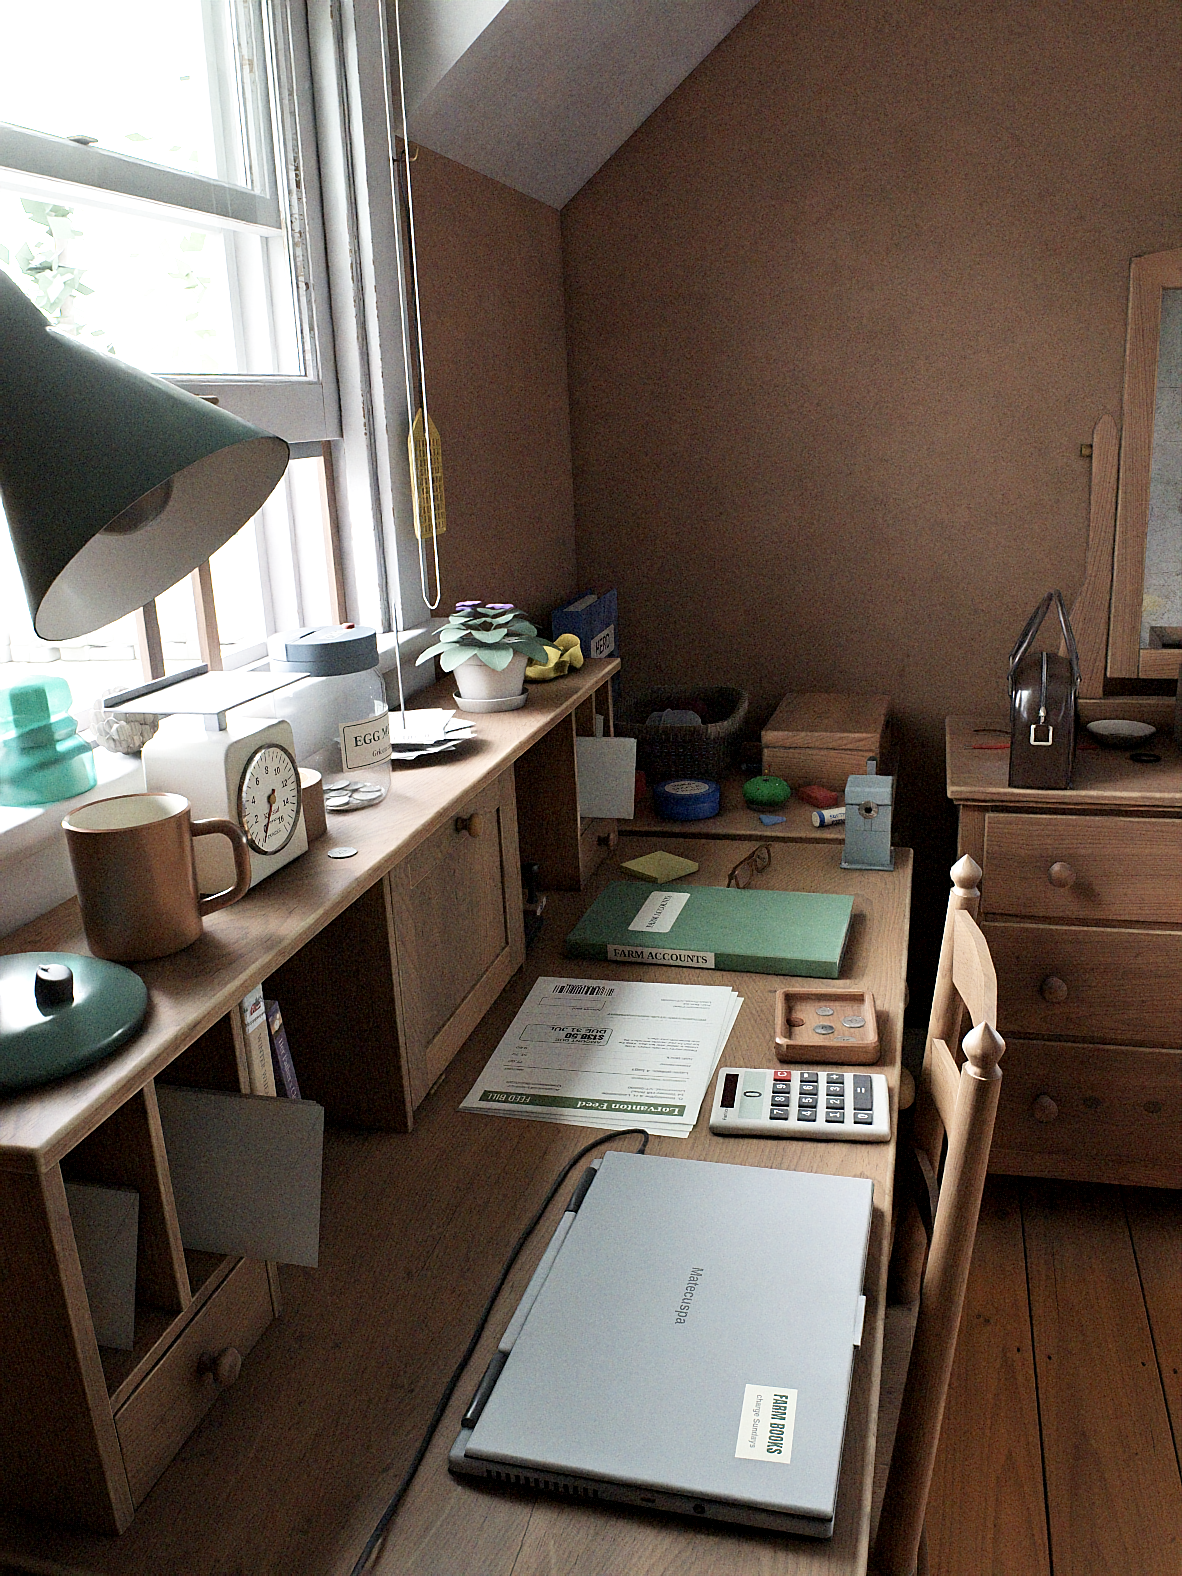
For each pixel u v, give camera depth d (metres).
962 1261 0.916
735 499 2.325
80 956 0.792
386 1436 0.790
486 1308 0.897
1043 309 2.108
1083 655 2.131
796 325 2.212
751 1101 1.133
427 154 1.663
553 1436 0.754
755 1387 0.785
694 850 1.816
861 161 2.111
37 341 0.599
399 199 1.583
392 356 1.538
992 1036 0.868
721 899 1.567
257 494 0.689
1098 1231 2.123
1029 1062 2.000
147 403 0.586
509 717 1.479
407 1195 1.041
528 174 2.000
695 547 2.368
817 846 1.810
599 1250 0.924
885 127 2.087
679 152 2.176
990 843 1.916
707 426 2.299
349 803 1.155
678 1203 0.975
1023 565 2.234
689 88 2.142
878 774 2.043
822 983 1.387
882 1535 1.008
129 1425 0.728
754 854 1.705
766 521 2.323
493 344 1.939
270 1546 0.711
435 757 1.322
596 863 1.751
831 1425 0.752
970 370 2.164
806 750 2.058
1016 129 2.040
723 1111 1.120
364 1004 1.102
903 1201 1.299
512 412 2.038
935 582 2.280
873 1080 1.159
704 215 2.196
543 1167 1.072
